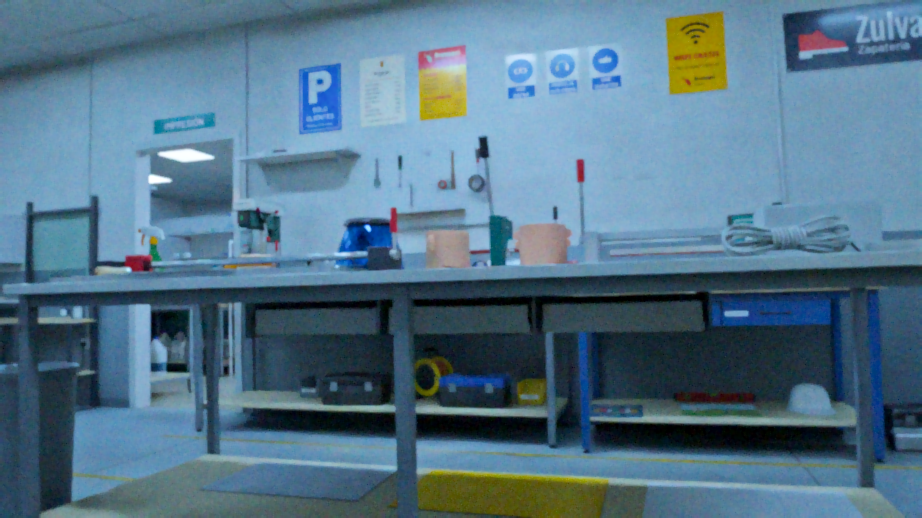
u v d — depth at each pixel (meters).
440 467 3.205
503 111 4.409
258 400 4.330
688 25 4.072
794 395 3.436
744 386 3.896
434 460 3.348
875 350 3.033
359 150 4.713
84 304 1.906
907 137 3.689
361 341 4.646
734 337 3.924
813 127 3.841
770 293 3.185
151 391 6.215
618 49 4.198
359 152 4.668
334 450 3.620
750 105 3.951
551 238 2.029
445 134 4.525
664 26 4.120
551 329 1.962
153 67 5.299
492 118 4.430
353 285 1.650
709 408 3.581
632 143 4.151
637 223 4.121
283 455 3.523
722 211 3.975
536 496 2.101
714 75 4.015
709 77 4.023
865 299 2.092
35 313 1.993
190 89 5.178
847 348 3.739
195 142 5.131
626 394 4.097
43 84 5.657
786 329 3.841
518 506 2.004
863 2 3.784
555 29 4.327
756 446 3.434
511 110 4.393
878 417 3.017
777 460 3.133
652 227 4.093
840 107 3.801
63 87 5.584
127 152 5.340
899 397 3.647
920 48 3.680
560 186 4.275
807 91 3.858
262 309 2.335
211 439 2.801
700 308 1.840
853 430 3.704
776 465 3.041
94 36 5.206
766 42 3.937
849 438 3.529
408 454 1.583
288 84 4.912
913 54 3.690
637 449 3.462
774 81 3.901
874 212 1.614
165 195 12.938
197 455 3.551
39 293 1.917
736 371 3.913
